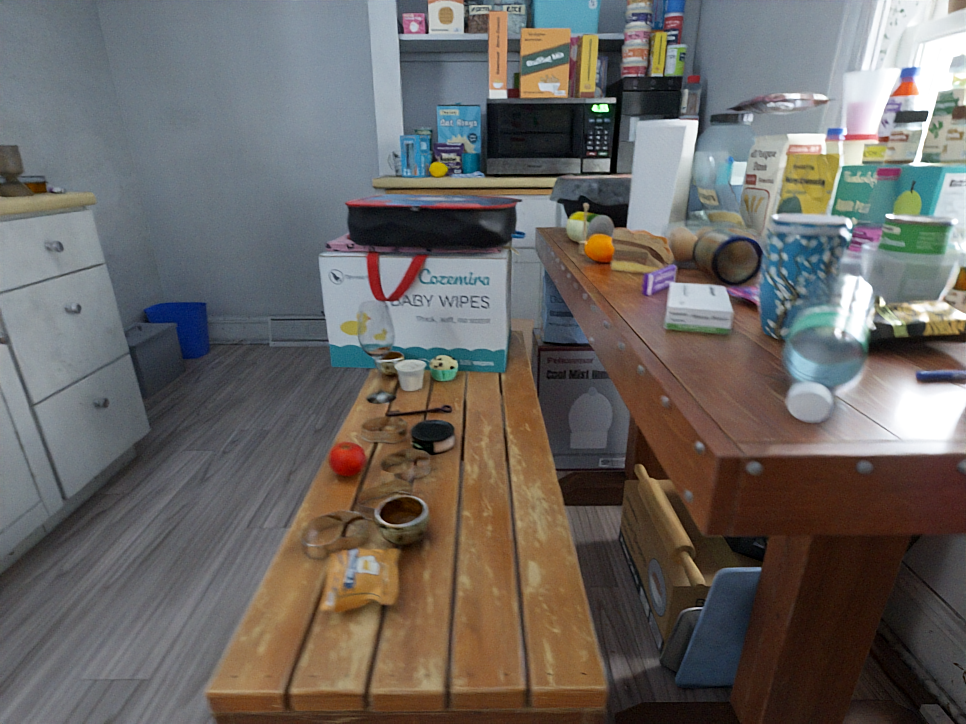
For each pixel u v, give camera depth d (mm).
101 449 1623
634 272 1007
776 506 406
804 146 1106
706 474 409
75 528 1546
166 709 1036
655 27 2271
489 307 1325
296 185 2776
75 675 1105
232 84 2600
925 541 1112
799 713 859
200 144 2700
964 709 1002
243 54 2553
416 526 735
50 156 2206
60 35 2262
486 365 1384
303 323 3012
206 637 1192
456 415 1157
